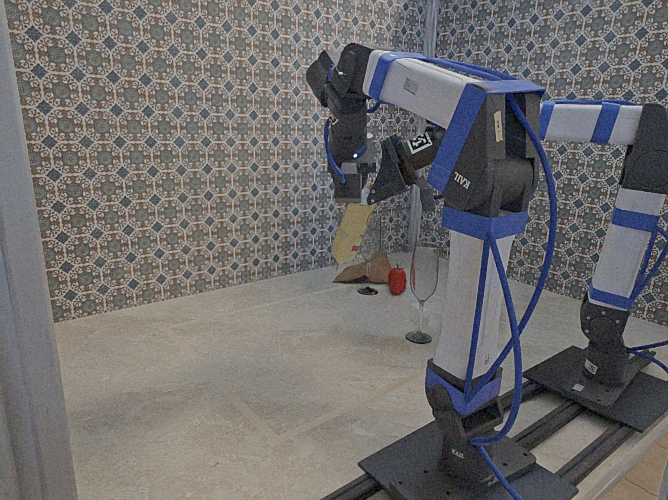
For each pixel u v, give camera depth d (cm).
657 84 108.1
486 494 57.2
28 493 18.9
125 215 109.5
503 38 135.5
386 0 141.1
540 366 87.8
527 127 47.9
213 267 126.6
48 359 17.5
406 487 56.5
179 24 107.0
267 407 77.2
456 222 51.2
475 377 54.7
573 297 130.4
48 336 17.3
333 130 71.4
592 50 117.7
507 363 93.8
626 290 76.1
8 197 15.6
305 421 73.9
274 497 59.1
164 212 114.9
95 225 106.0
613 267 76.4
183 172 115.4
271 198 132.7
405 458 62.7
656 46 107.3
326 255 150.4
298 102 130.7
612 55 114.4
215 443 68.4
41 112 95.0
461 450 56.2
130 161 107.4
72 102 97.8
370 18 139.0
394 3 143.2
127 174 107.6
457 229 51.1
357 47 61.3
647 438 74.5
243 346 97.4
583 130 73.7
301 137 134.0
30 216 16.1
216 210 123.2
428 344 100.7
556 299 129.2
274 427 72.3
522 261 140.9
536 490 58.1
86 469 63.0
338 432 71.6
